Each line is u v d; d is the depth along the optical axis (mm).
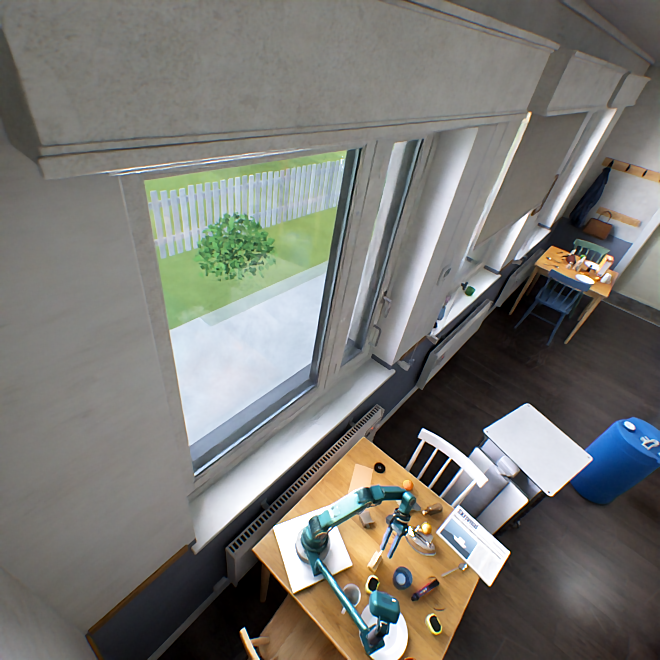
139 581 1266
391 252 1843
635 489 2995
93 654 1113
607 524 2720
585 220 5103
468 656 1998
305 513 1702
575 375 3987
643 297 5123
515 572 2363
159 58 417
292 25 518
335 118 676
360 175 1292
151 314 919
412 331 2296
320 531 1416
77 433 741
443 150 1589
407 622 1451
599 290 3969
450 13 747
